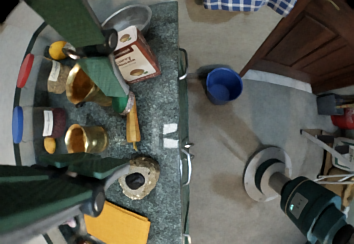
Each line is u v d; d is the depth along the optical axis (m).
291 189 0.610
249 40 0.455
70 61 0.289
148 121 0.298
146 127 0.301
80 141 0.278
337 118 0.786
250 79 1.004
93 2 0.160
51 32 0.184
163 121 0.295
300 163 1.068
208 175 1.190
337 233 0.201
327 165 0.935
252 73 0.990
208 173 1.187
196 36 0.483
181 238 0.345
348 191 0.553
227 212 1.234
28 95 0.228
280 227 1.210
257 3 0.154
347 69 0.302
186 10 0.301
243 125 1.086
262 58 0.752
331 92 0.681
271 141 1.077
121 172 0.102
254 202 1.189
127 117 0.278
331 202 0.321
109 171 0.077
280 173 0.914
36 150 0.299
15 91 0.158
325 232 0.260
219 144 1.136
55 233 0.325
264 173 0.974
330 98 0.692
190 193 1.236
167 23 0.248
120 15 0.206
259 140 1.090
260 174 1.019
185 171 0.835
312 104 0.942
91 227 0.371
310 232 0.355
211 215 1.256
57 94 0.315
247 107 1.056
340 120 0.744
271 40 0.395
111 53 0.069
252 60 0.651
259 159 1.072
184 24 0.391
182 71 0.683
